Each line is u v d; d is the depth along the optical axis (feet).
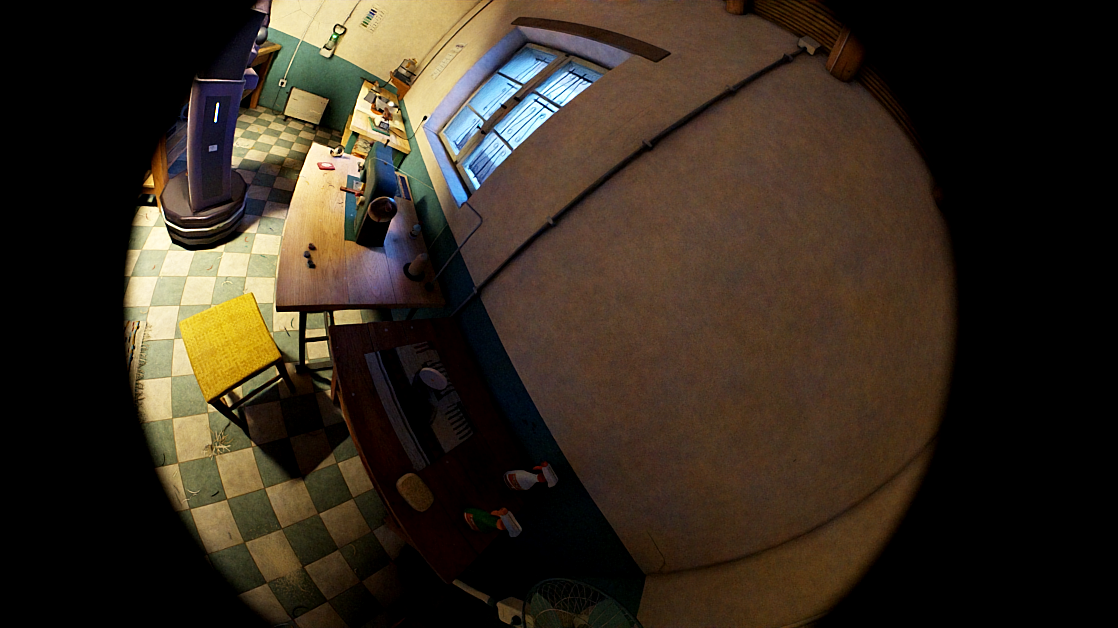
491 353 2.826
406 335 2.320
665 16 1.215
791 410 1.148
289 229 1.459
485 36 3.022
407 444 1.623
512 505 1.982
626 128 1.834
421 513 1.291
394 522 1.762
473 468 1.986
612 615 0.644
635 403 1.944
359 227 2.199
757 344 1.377
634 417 1.945
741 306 1.455
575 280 2.226
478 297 2.908
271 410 1.664
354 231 2.262
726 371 1.522
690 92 1.406
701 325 1.646
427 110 3.976
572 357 2.268
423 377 2.106
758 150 1.185
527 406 2.575
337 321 3.435
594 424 2.155
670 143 1.634
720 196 1.470
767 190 1.218
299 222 1.597
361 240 2.288
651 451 1.842
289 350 2.344
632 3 1.362
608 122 1.922
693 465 1.611
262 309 2.089
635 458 1.922
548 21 2.116
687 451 1.658
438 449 1.830
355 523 1.740
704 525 1.441
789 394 1.177
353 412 1.401
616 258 2.009
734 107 1.202
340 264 1.954
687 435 1.672
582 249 2.175
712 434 1.548
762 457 1.245
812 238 1.028
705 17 0.935
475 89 3.808
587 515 2.187
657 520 1.737
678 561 1.503
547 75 2.834
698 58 1.228
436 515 1.370
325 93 3.673
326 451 2.112
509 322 2.658
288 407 1.936
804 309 1.124
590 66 2.420
